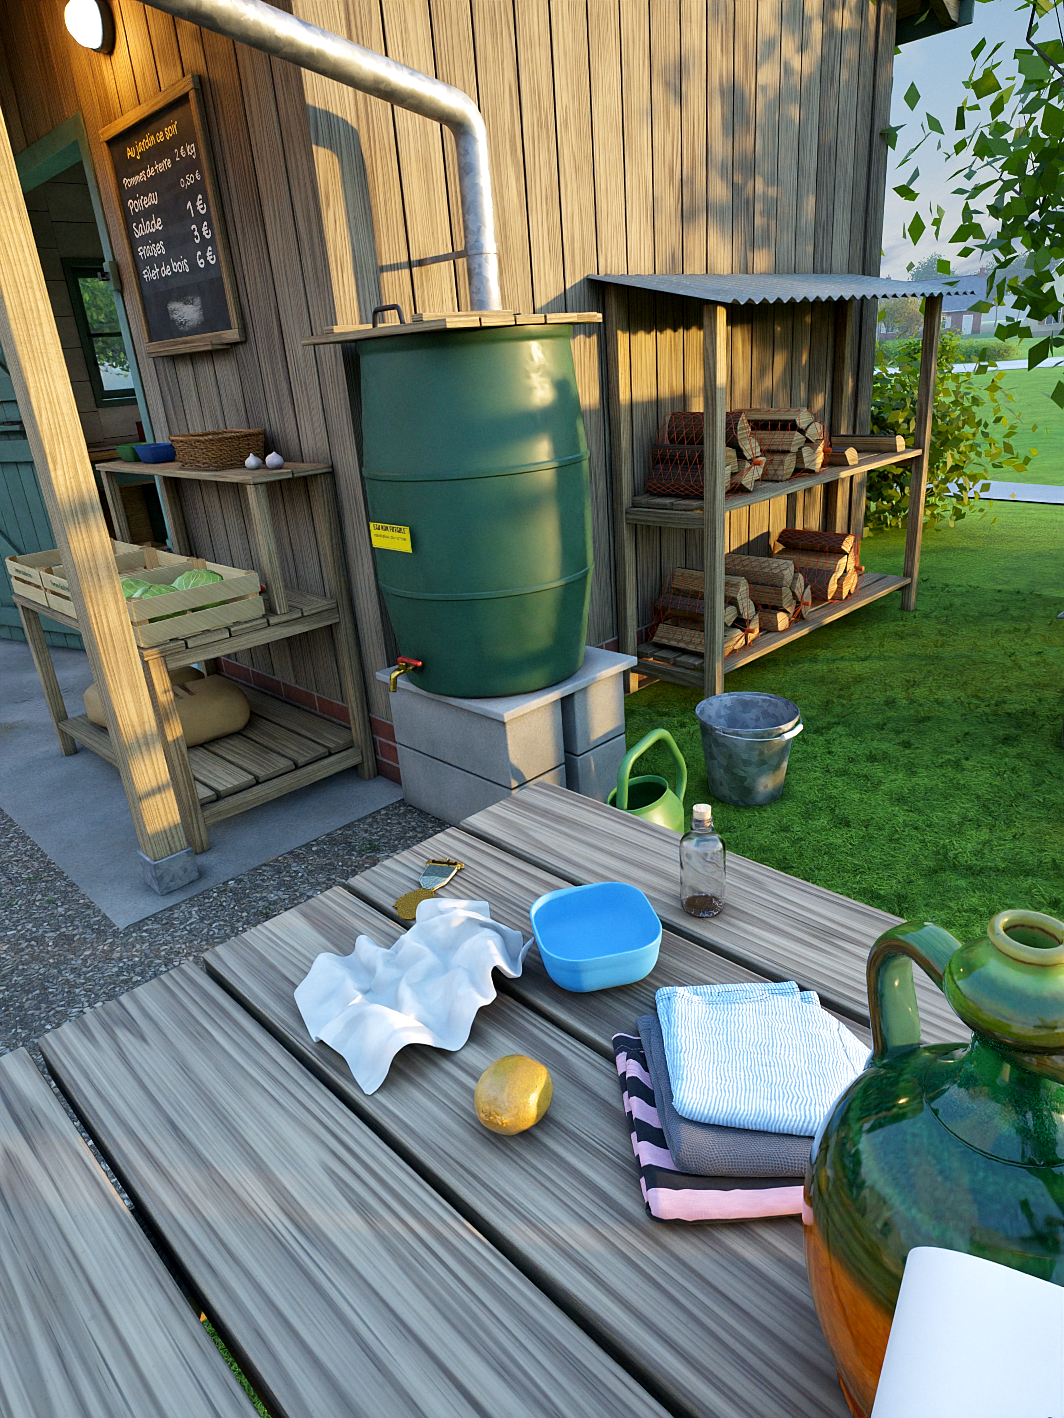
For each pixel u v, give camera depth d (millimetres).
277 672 3148
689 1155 525
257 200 2346
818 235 3655
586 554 2234
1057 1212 323
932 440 5683
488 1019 682
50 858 2510
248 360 2632
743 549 3775
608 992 700
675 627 3297
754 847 2283
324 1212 537
